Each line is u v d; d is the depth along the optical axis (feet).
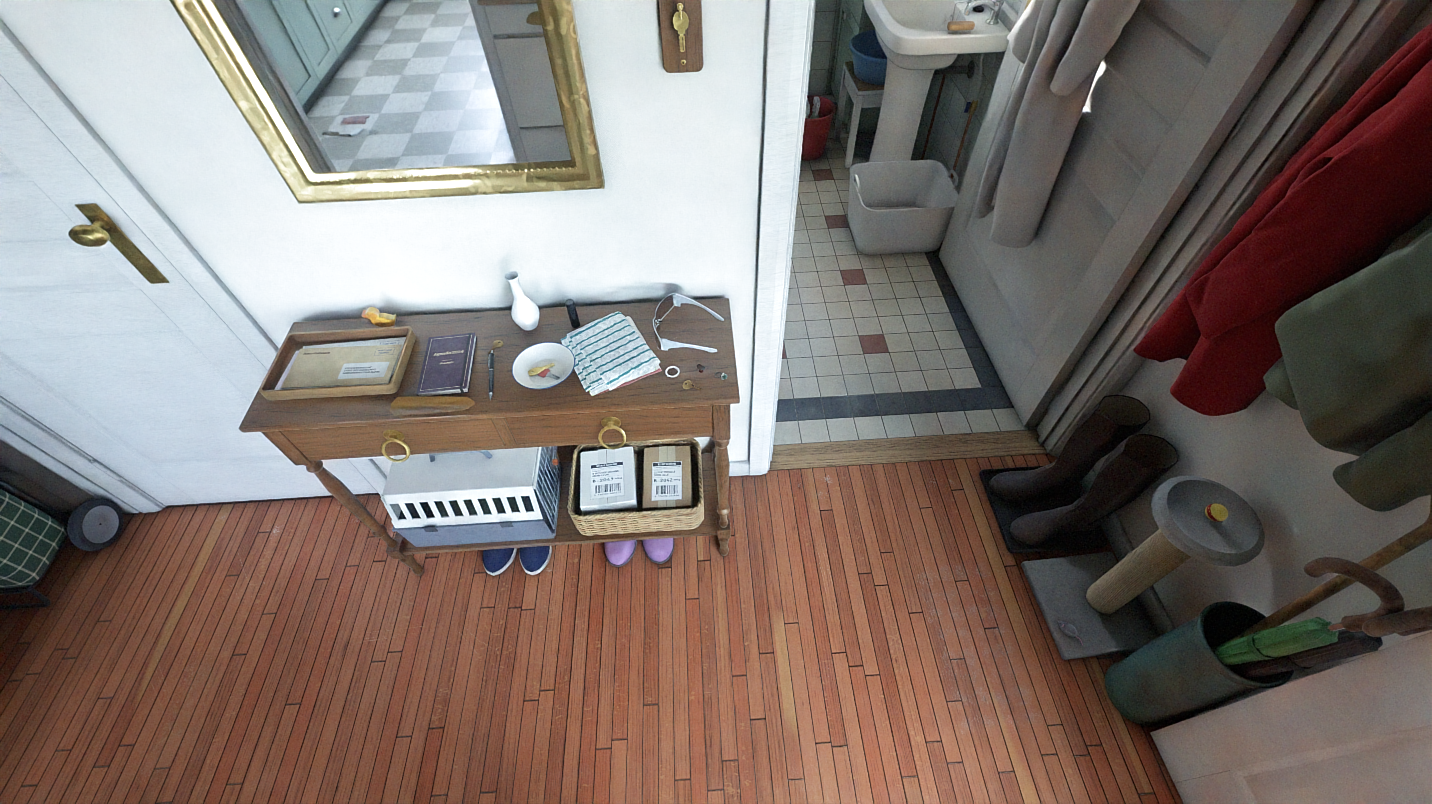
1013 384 7.183
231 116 3.455
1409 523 3.559
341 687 5.472
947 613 5.771
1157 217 4.831
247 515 6.559
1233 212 4.351
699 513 5.569
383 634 5.753
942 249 8.781
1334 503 3.979
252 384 5.202
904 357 7.768
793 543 6.238
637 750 5.121
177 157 3.621
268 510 6.591
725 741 5.149
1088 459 5.900
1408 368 2.925
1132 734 5.122
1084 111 5.587
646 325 4.497
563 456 6.327
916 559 6.107
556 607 5.879
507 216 4.065
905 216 8.435
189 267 4.171
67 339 4.729
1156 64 4.714
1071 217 5.895
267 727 5.283
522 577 6.071
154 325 4.629
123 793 5.002
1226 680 4.167
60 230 3.956
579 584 6.015
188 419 5.534
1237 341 4.085
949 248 8.553
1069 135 5.531
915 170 9.168
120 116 3.419
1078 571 5.922
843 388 7.476
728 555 6.172
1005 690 5.350
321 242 4.138
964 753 5.061
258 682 5.512
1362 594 3.840
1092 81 5.200
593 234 4.216
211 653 5.677
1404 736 3.224
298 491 6.559
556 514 5.796
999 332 7.399
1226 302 3.945
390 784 5.004
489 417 4.050
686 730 5.206
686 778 4.990
